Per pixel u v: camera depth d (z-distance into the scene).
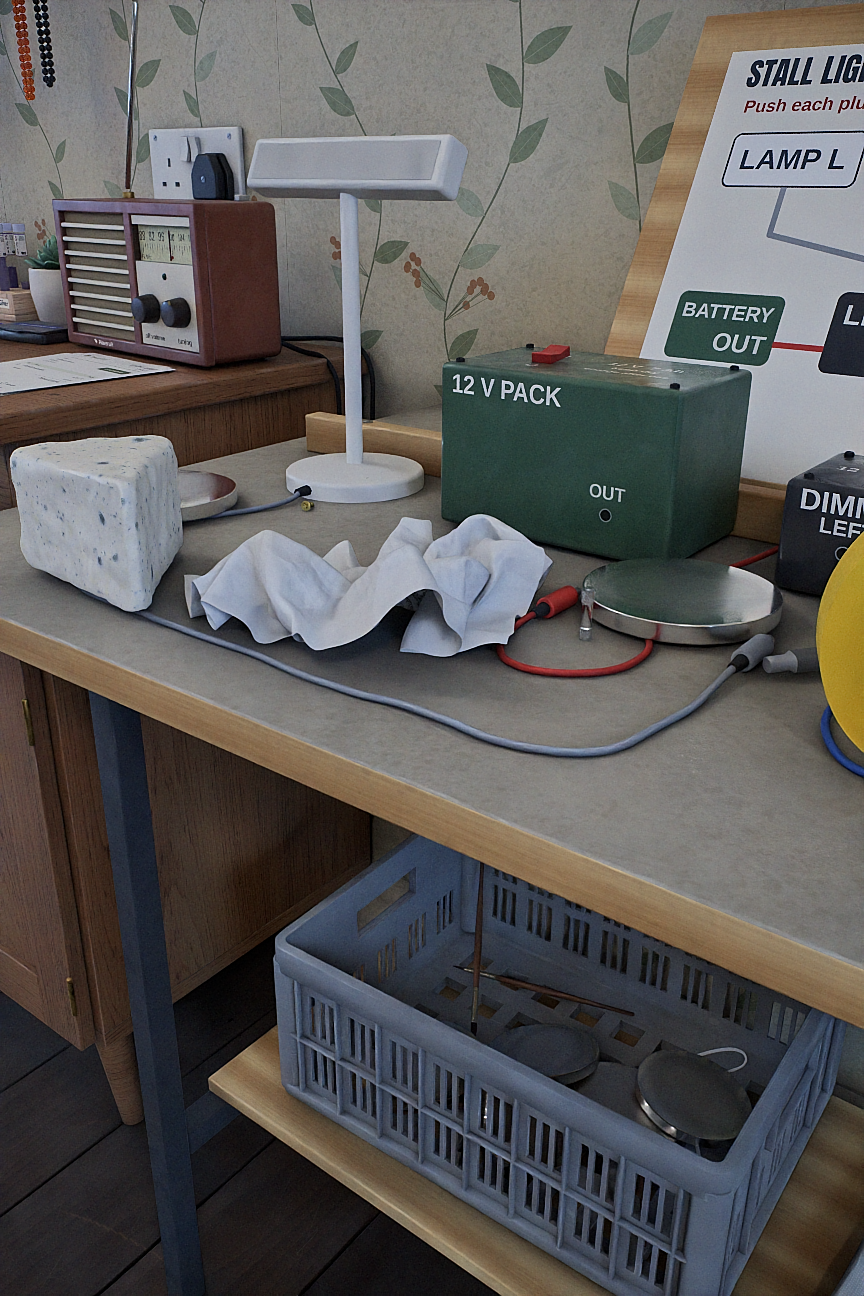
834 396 0.695
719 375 0.620
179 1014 1.372
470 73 0.968
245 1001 1.394
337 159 0.707
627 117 0.894
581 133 0.922
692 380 0.604
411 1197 0.876
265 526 0.700
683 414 0.579
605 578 0.572
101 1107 1.235
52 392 0.908
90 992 1.077
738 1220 0.784
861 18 0.726
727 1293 0.777
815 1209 0.867
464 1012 1.053
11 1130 1.204
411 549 0.491
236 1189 1.136
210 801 1.126
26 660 0.553
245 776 1.159
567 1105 0.753
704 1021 1.029
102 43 1.239
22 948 1.115
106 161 1.296
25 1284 1.038
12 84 1.358
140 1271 1.051
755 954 0.333
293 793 1.230
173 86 1.193
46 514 0.574
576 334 0.984
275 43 1.090
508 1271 0.817
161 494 0.586
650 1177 0.738
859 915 0.333
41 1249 1.072
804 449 0.700
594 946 1.080
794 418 0.707
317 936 0.946
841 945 0.320
